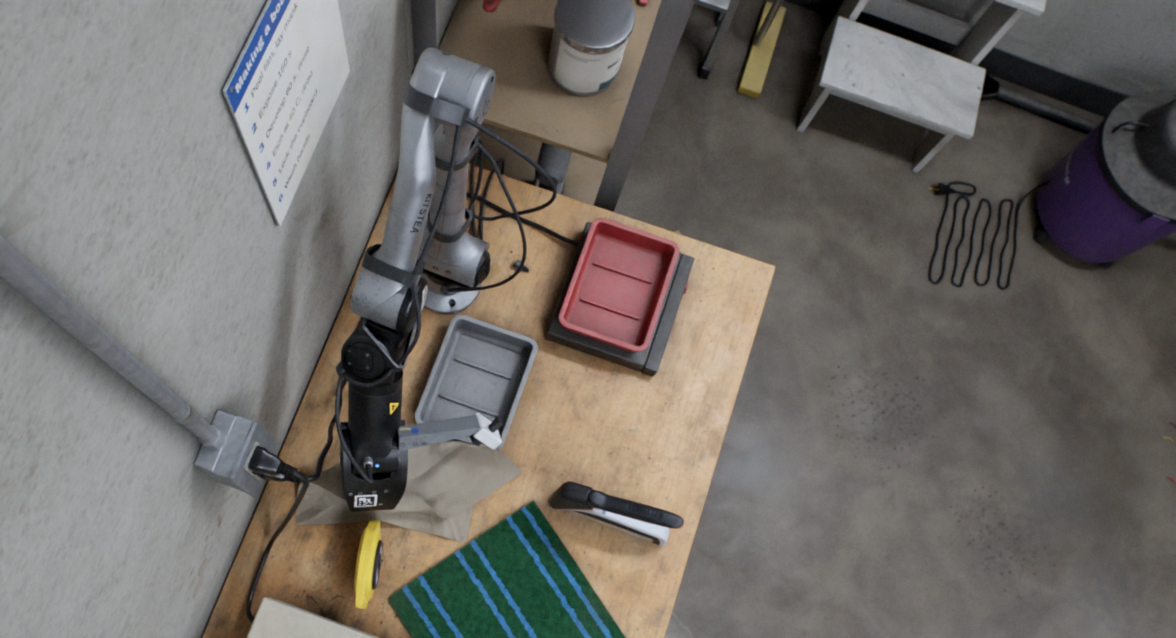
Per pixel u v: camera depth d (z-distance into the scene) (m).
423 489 1.268
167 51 0.616
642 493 1.273
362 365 1.012
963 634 2.119
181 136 0.681
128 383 0.740
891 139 2.421
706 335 1.329
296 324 1.149
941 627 2.122
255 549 1.247
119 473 0.784
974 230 2.356
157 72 0.614
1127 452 2.229
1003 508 2.191
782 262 2.331
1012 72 2.436
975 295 2.320
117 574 0.859
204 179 0.745
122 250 0.654
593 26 1.241
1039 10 1.950
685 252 1.360
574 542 1.256
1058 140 2.434
